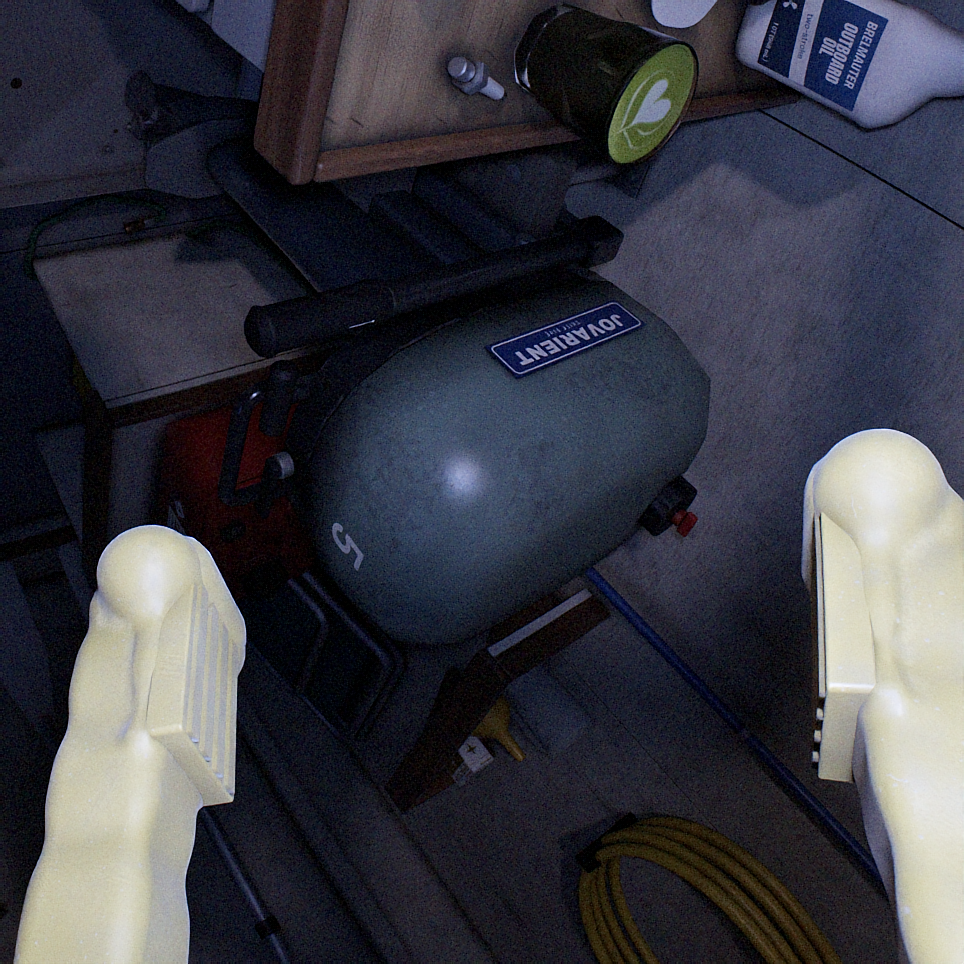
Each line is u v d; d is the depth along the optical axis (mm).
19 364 1675
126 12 1366
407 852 1496
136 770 96
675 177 907
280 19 446
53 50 1333
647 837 864
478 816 1321
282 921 1339
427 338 661
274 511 1326
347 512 621
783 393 807
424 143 505
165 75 1466
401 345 659
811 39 599
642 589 987
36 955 73
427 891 1419
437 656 1393
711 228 872
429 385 620
